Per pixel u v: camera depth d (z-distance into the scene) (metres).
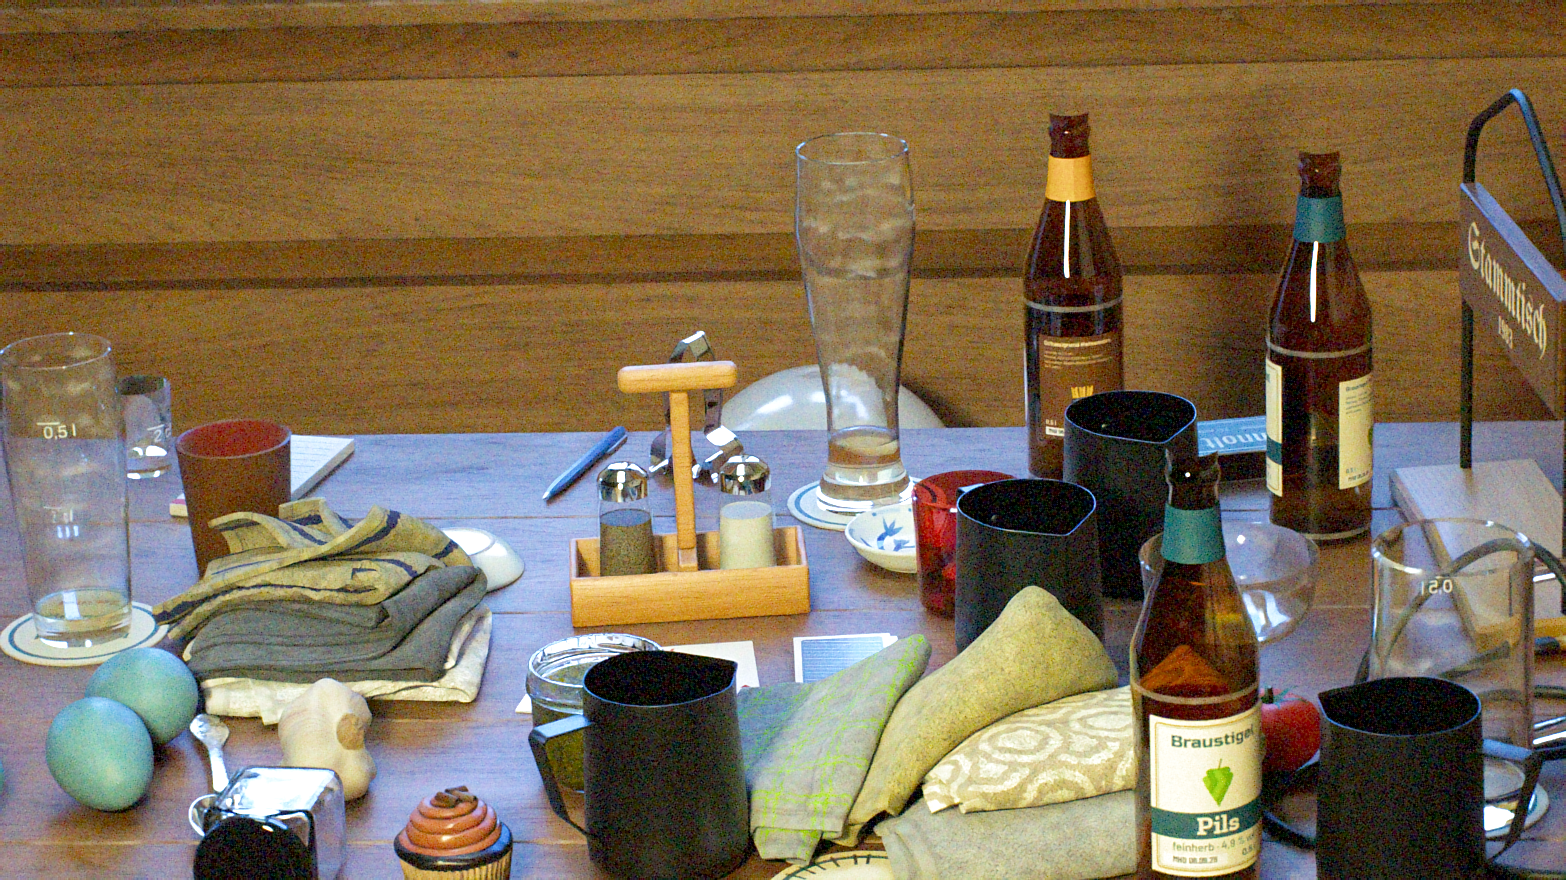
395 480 2.953
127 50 3.519
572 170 3.503
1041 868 2.291
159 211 3.543
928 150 3.471
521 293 3.529
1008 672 2.368
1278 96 3.435
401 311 3.542
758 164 3.487
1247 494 2.854
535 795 2.448
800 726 2.424
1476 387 3.471
